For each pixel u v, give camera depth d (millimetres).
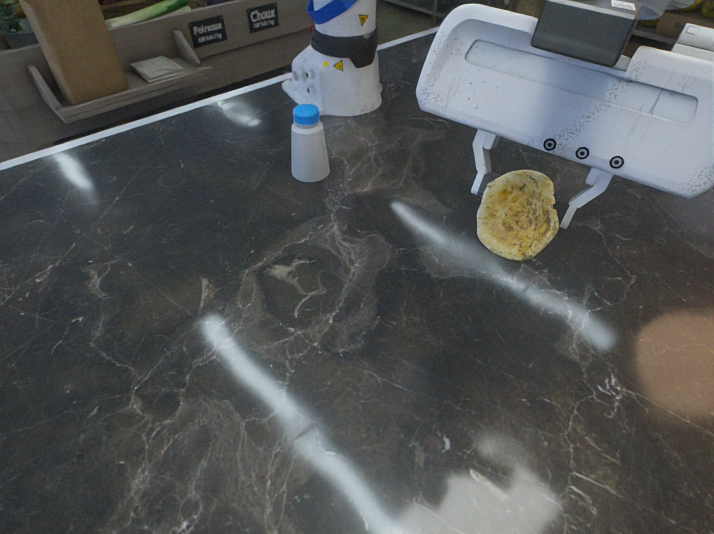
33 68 1264
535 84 296
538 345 497
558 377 469
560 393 456
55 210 661
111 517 372
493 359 484
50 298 540
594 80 283
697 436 425
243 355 485
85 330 507
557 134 298
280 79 1005
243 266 581
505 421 434
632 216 661
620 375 471
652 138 276
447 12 4022
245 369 473
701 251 609
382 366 477
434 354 488
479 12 292
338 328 512
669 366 480
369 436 423
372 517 374
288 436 422
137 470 399
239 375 468
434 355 487
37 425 428
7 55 1236
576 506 381
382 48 1146
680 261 594
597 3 214
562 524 371
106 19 1555
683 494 388
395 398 450
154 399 448
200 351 488
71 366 474
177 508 377
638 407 446
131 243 611
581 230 638
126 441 417
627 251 607
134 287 554
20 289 550
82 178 720
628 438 423
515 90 303
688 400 451
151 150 782
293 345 495
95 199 680
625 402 449
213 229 633
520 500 384
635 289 558
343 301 541
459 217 657
